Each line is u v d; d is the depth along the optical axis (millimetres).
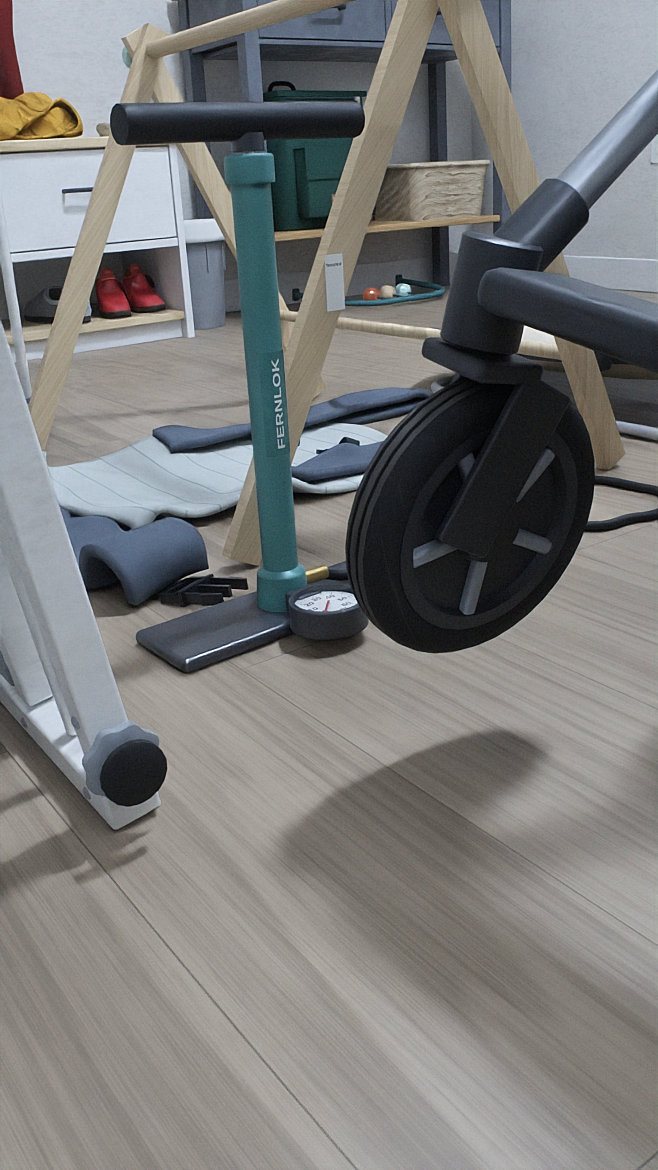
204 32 1200
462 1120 383
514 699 691
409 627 570
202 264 2491
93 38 2446
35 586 504
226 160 706
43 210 2145
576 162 512
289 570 819
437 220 2798
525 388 522
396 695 706
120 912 508
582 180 507
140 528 909
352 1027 430
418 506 532
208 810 588
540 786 592
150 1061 418
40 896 522
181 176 2680
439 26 2617
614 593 850
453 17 892
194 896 517
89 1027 437
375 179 912
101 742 539
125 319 2331
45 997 455
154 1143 380
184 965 470
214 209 1471
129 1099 400
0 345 460
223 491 1173
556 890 505
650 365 414
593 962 457
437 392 534
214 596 854
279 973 462
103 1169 370
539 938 474
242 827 571
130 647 803
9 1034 435
